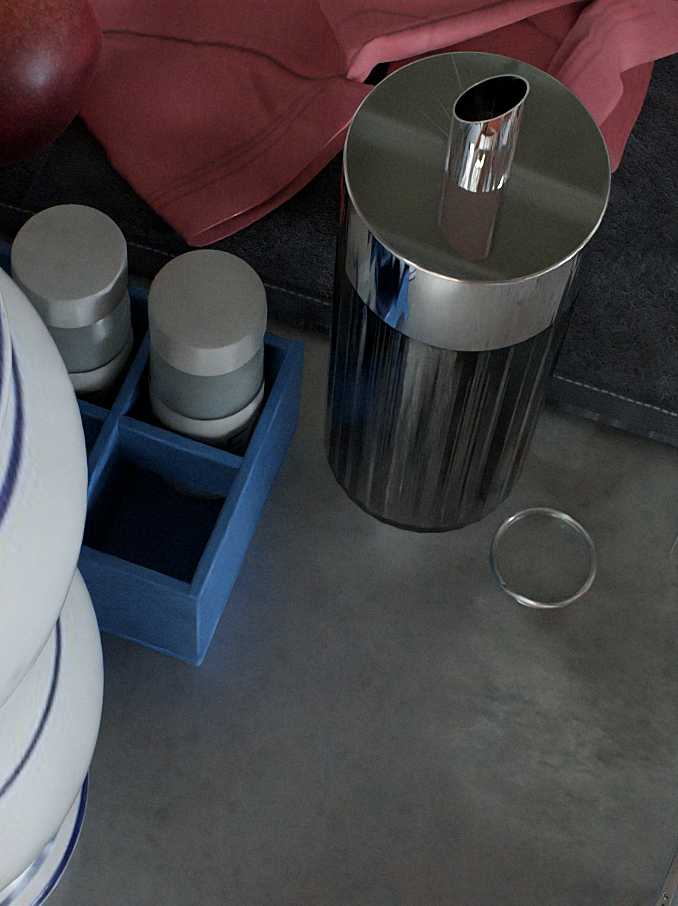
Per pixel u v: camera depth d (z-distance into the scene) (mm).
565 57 571
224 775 483
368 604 510
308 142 568
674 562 523
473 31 579
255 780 483
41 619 316
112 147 571
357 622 507
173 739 487
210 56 587
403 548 519
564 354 548
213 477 486
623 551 523
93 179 568
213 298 454
